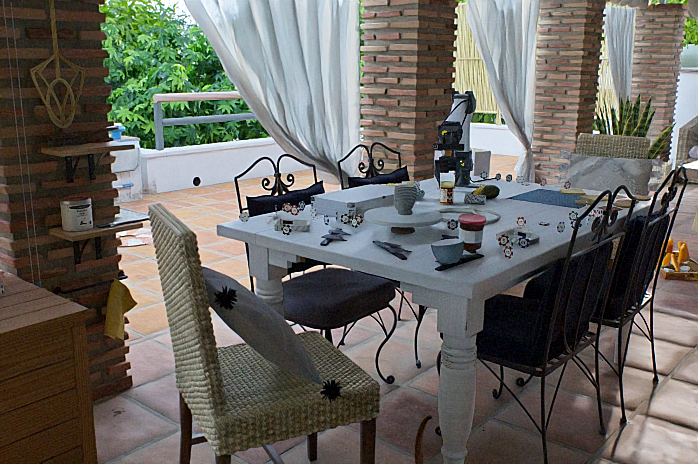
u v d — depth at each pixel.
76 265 2.651
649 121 5.853
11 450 2.024
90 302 2.719
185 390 1.990
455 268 1.965
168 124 7.357
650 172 3.695
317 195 2.696
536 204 2.870
